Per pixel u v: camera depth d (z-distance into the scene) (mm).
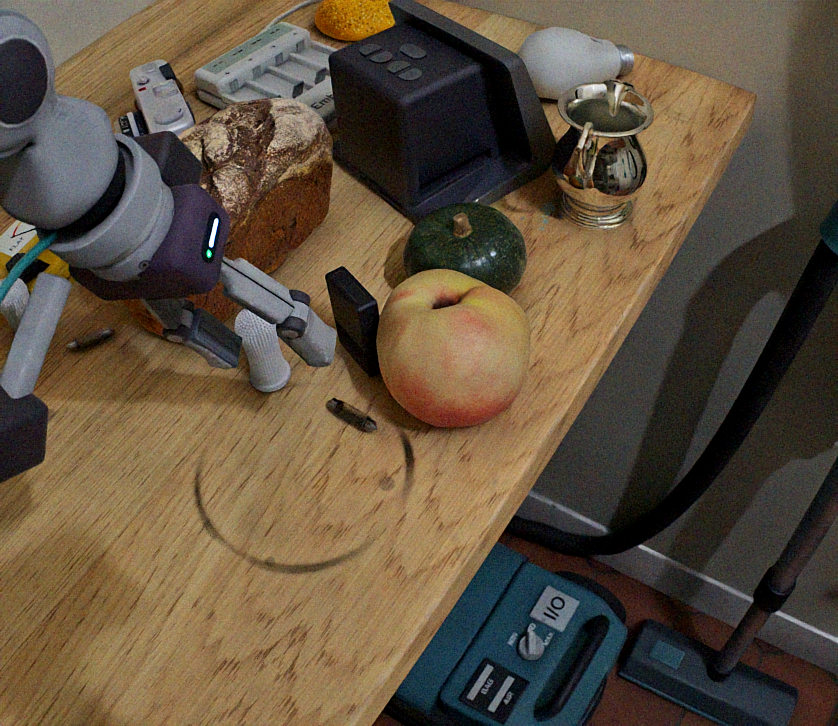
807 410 890
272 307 330
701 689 1181
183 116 556
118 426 478
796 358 850
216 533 432
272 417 478
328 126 635
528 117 551
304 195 531
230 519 437
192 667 385
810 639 1183
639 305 539
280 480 451
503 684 1042
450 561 417
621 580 1352
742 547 1136
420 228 504
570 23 730
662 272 567
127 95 709
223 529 433
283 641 393
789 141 684
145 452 466
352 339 482
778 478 995
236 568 419
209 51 747
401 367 427
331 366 499
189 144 486
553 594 1117
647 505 1198
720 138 626
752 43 640
